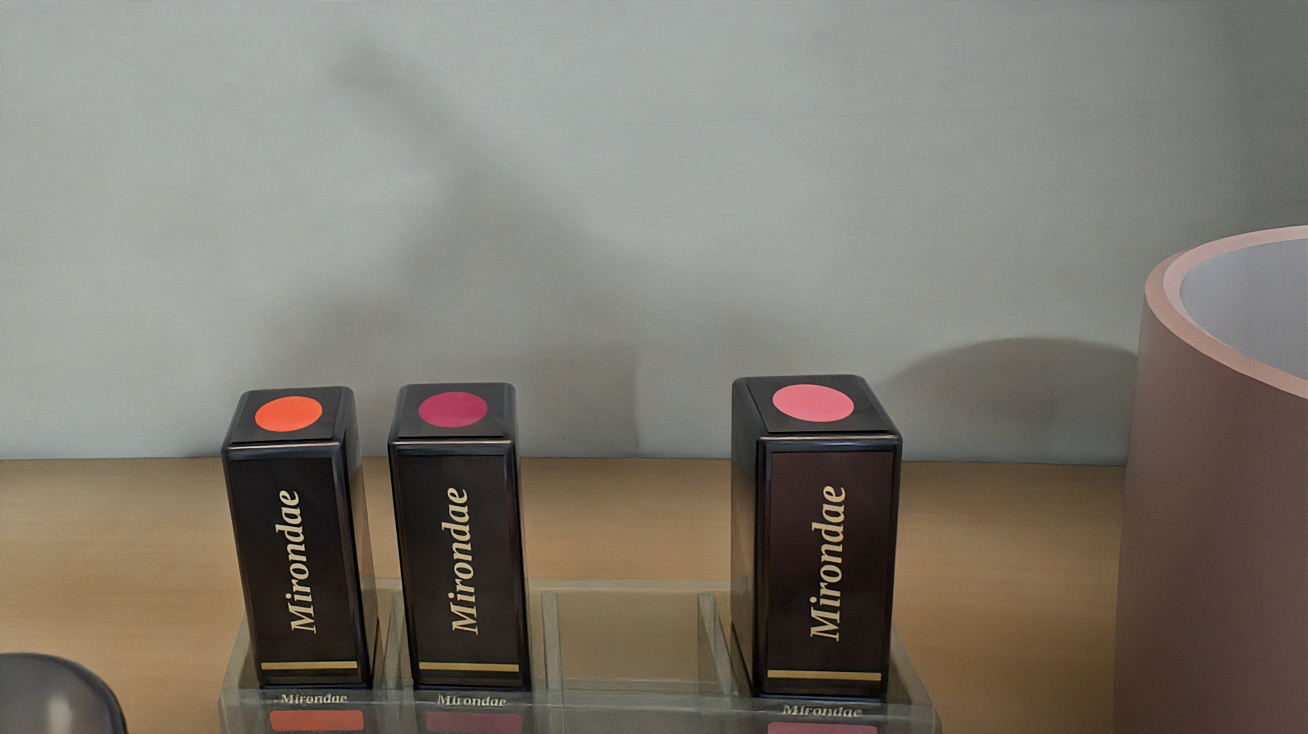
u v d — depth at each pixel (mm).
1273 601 154
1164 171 265
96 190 310
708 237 287
